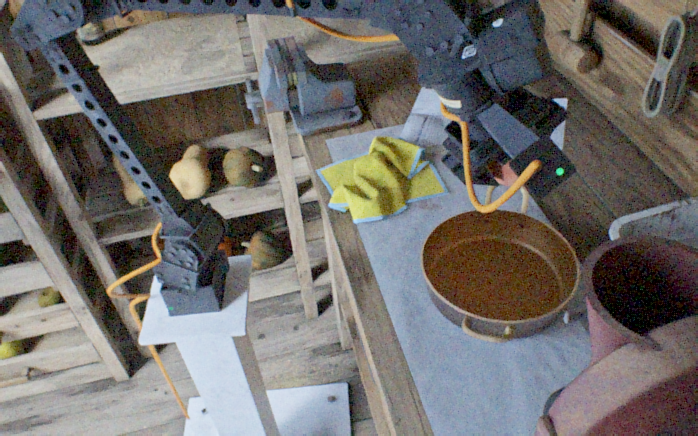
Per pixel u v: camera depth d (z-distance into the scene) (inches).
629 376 12.55
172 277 36.82
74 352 63.41
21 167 59.44
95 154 66.12
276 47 42.26
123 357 70.91
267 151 66.27
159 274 36.84
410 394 26.52
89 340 66.88
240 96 70.19
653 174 36.49
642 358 12.61
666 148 35.71
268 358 69.30
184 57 52.47
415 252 32.84
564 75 45.50
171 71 50.68
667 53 31.92
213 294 37.82
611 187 35.87
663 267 15.06
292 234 62.77
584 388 13.25
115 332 68.22
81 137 64.34
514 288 30.26
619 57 38.32
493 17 21.00
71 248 60.34
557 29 45.05
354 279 31.85
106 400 66.65
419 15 20.60
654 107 33.97
